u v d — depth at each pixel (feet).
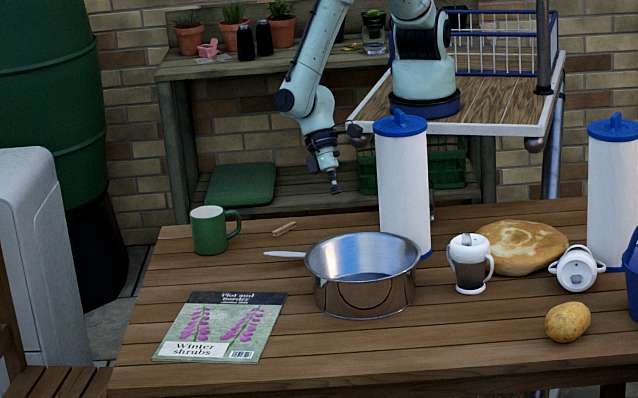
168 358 6.616
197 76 11.969
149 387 6.345
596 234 7.217
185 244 8.272
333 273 7.467
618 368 6.494
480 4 13.013
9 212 8.259
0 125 11.498
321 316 7.014
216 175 13.398
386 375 6.300
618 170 6.958
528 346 6.432
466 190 12.574
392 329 6.775
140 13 13.089
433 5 7.810
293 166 13.797
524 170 13.836
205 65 12.209
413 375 6.299
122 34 13.181
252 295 7.338
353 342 6.662
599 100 13.463
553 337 6.369
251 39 12.169
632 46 13.184
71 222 12.239
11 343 8.309
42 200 8.973
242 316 7.064
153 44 13.230
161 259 8.046
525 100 8.396
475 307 6.954
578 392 10.148
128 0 13.015
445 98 8.144
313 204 12.554
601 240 7.198
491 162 12.349
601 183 7.047
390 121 7.507
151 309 7.291
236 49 12.675
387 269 7.481
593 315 6.713
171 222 14.150
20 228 8.341
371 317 6.906
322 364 6.443
